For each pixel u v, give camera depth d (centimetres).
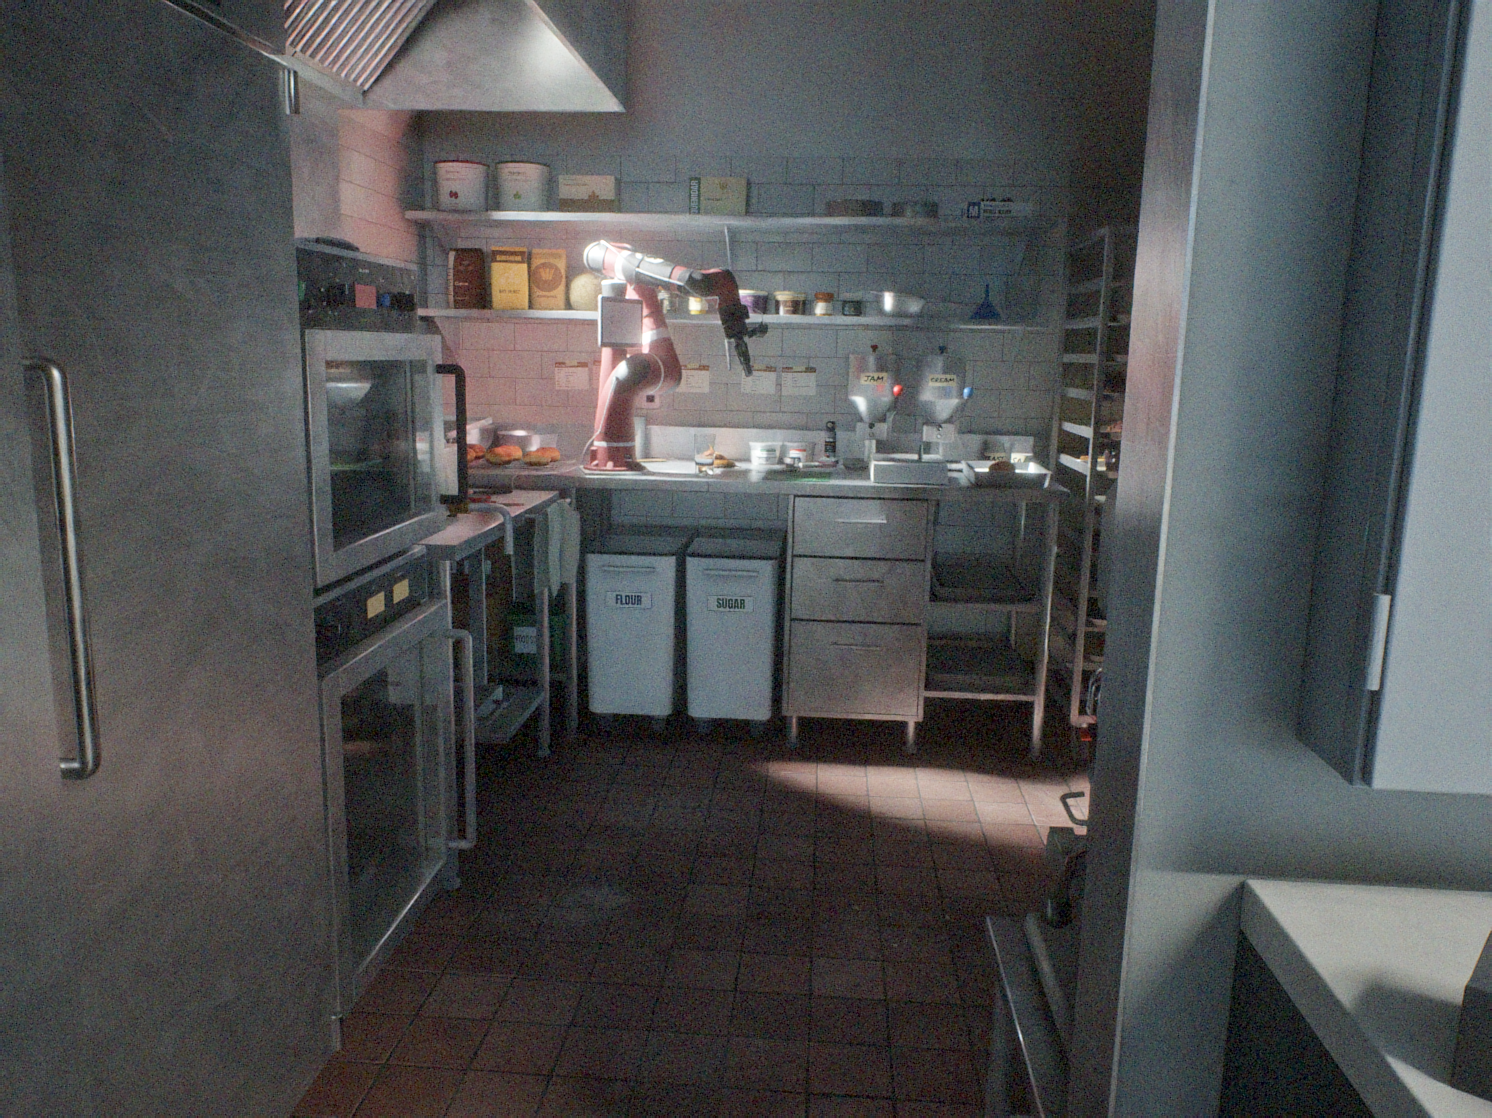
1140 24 392.2
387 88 338.6
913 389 420.5
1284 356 77.7
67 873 105.6
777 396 424.7
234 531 149.6
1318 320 77.1
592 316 393.6
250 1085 159.1
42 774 101.7
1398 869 83.6
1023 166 403.5
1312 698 79.5
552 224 402.5
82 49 116.3
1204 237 76.7
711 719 406.8
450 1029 219.8
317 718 176.3
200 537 141.5
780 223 383.8
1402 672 70.2
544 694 362.1
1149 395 84.0
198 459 140.4
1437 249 65.9
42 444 112.4
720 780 349.6
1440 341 66.5
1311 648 80.0
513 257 399.6
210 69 140.1
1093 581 368.0
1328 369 77.6
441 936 254.1
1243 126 75.3
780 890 279.3
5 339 95.3
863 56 400.8
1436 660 69.9
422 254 421.3
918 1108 199.7
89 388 119.2
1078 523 424.8
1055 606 431.1
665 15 403.4
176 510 136.0
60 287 114.2
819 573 363.4
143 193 127.4
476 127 415.3
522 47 333.6
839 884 282.9
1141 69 394.8
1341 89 74.4
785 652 371.0
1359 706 72.6
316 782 176.8
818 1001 231.9
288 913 168.8
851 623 365.6
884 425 404.7
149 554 130.9
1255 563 80.4
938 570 401.4
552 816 319.9
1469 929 77.5
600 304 355.3
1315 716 78.9
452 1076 205.6
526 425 431.1
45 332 112.3
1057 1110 123.6
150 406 130.1
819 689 370.4
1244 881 84.7
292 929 170.3
